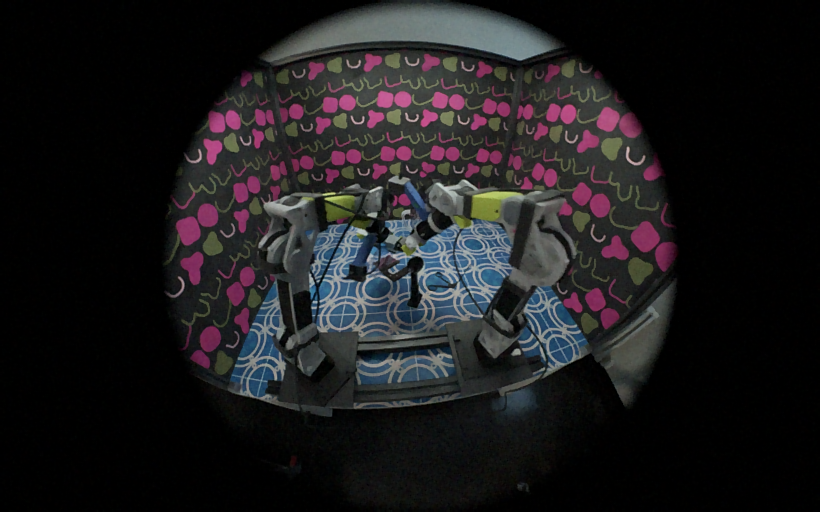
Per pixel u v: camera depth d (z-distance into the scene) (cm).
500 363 40.3
